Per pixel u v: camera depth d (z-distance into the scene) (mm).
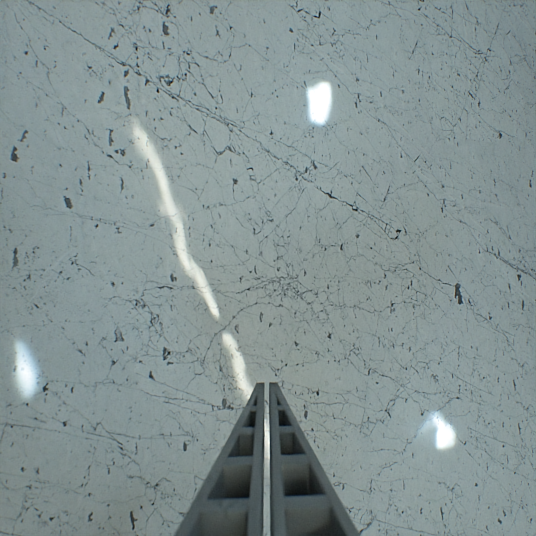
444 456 308
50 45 213
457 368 320
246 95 259
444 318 318
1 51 203
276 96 268
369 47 304
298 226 268
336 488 267
